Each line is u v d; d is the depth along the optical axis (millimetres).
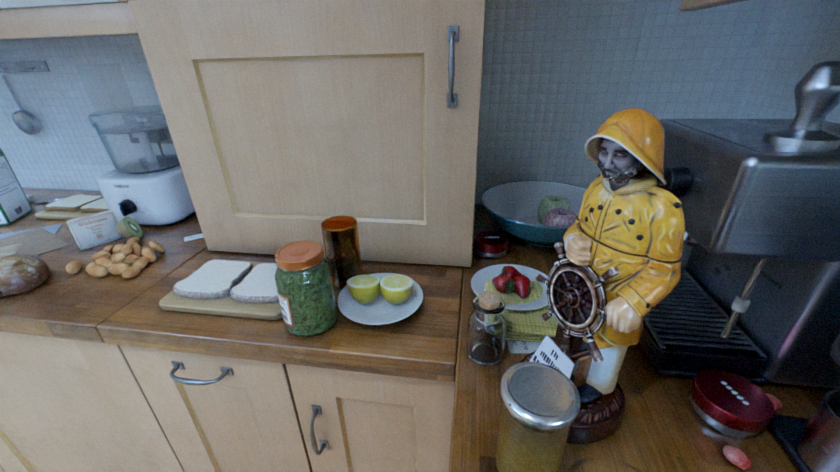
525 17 824
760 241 377
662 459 385
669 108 859
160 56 640
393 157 662
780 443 389
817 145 353
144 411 727
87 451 860
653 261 319
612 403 411
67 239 904
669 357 464
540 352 434
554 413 304
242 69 634
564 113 901
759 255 384
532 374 342
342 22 569
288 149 688
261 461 755
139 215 936
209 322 604
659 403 446
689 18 778
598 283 344
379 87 611
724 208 377
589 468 379
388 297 597
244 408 680
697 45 797
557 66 858
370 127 644
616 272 328
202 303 629
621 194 326
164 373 659
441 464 648
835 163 336
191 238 889
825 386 443
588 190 379
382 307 619
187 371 645
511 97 904
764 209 362
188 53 630
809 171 341
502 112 923
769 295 453
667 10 778
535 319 564
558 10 809
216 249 818
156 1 599
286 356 560
